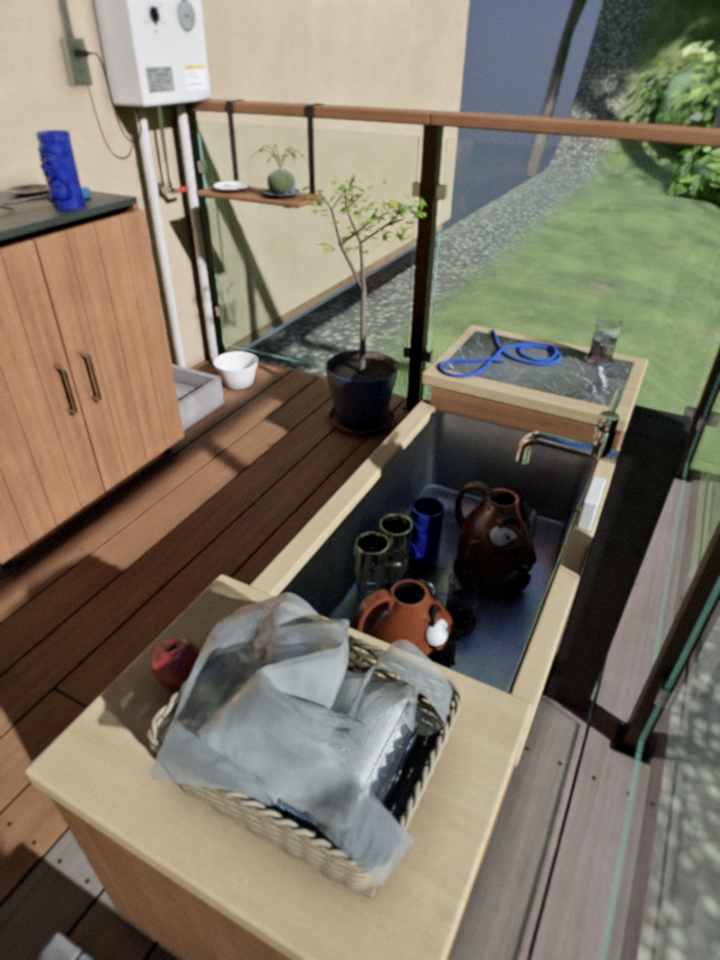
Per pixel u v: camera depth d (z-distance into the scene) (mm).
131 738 771
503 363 1670
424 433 1641
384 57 3366
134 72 1863
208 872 647
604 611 1153
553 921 1001
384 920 612
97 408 1732
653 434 945
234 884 638
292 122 2817
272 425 2284
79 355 1627
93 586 1611
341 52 2998
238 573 1655
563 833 1115
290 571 1148
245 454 2125
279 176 1987
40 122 1778
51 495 1673
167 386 1962
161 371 1919
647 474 973
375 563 1327
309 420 2316
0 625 1500
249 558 1714
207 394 2303
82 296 1584
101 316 1655
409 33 3534
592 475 1410
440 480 1764
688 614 1013
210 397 2324
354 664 801
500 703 817
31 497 1617
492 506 1344
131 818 691
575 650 1238
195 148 2268
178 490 1954
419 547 1452
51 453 1635
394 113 1846
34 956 954
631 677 1392
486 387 1559
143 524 1817
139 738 771
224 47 2322
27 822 1122
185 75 2011
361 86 3244
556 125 1665
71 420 1663
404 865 654
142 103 1907
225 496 1931
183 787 699
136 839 673
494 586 1406
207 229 2446
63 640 1466
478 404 1592
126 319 1735
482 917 1006
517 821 1132
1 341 1420
